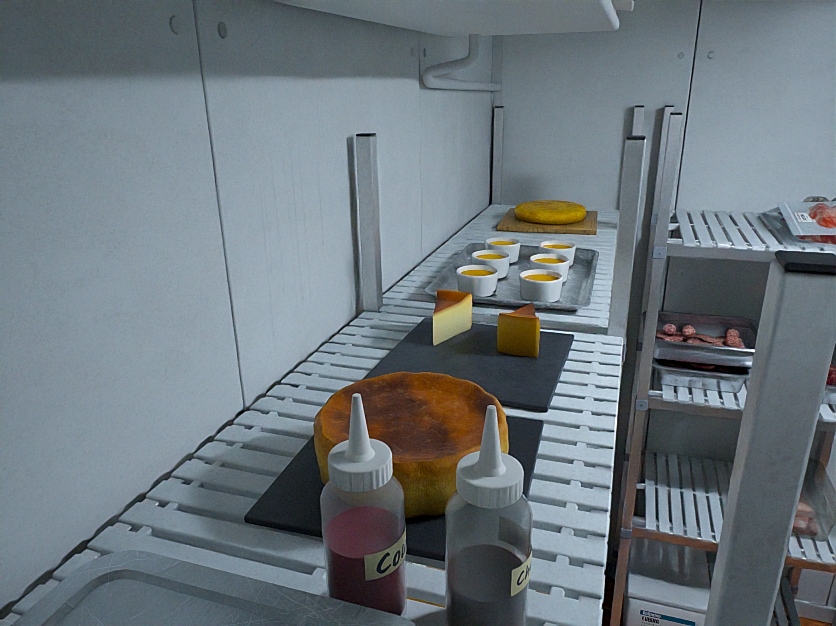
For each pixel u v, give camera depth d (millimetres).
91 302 570
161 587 431
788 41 1738
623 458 2314
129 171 598
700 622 1935
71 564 542
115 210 586
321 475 618
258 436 734
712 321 1922
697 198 1943
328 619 397
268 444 717
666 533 1845
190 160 679
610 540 2447
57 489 554
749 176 1878
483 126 1951
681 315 1944
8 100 477
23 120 490
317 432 620
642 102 1902
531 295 1142
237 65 741
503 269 1283
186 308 696
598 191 2028
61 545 564
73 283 549
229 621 403
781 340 297
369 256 1097
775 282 296
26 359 513
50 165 516
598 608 488
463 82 1576
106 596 424
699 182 1926
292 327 927
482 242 1590
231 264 768
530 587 519
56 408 545
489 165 2080
